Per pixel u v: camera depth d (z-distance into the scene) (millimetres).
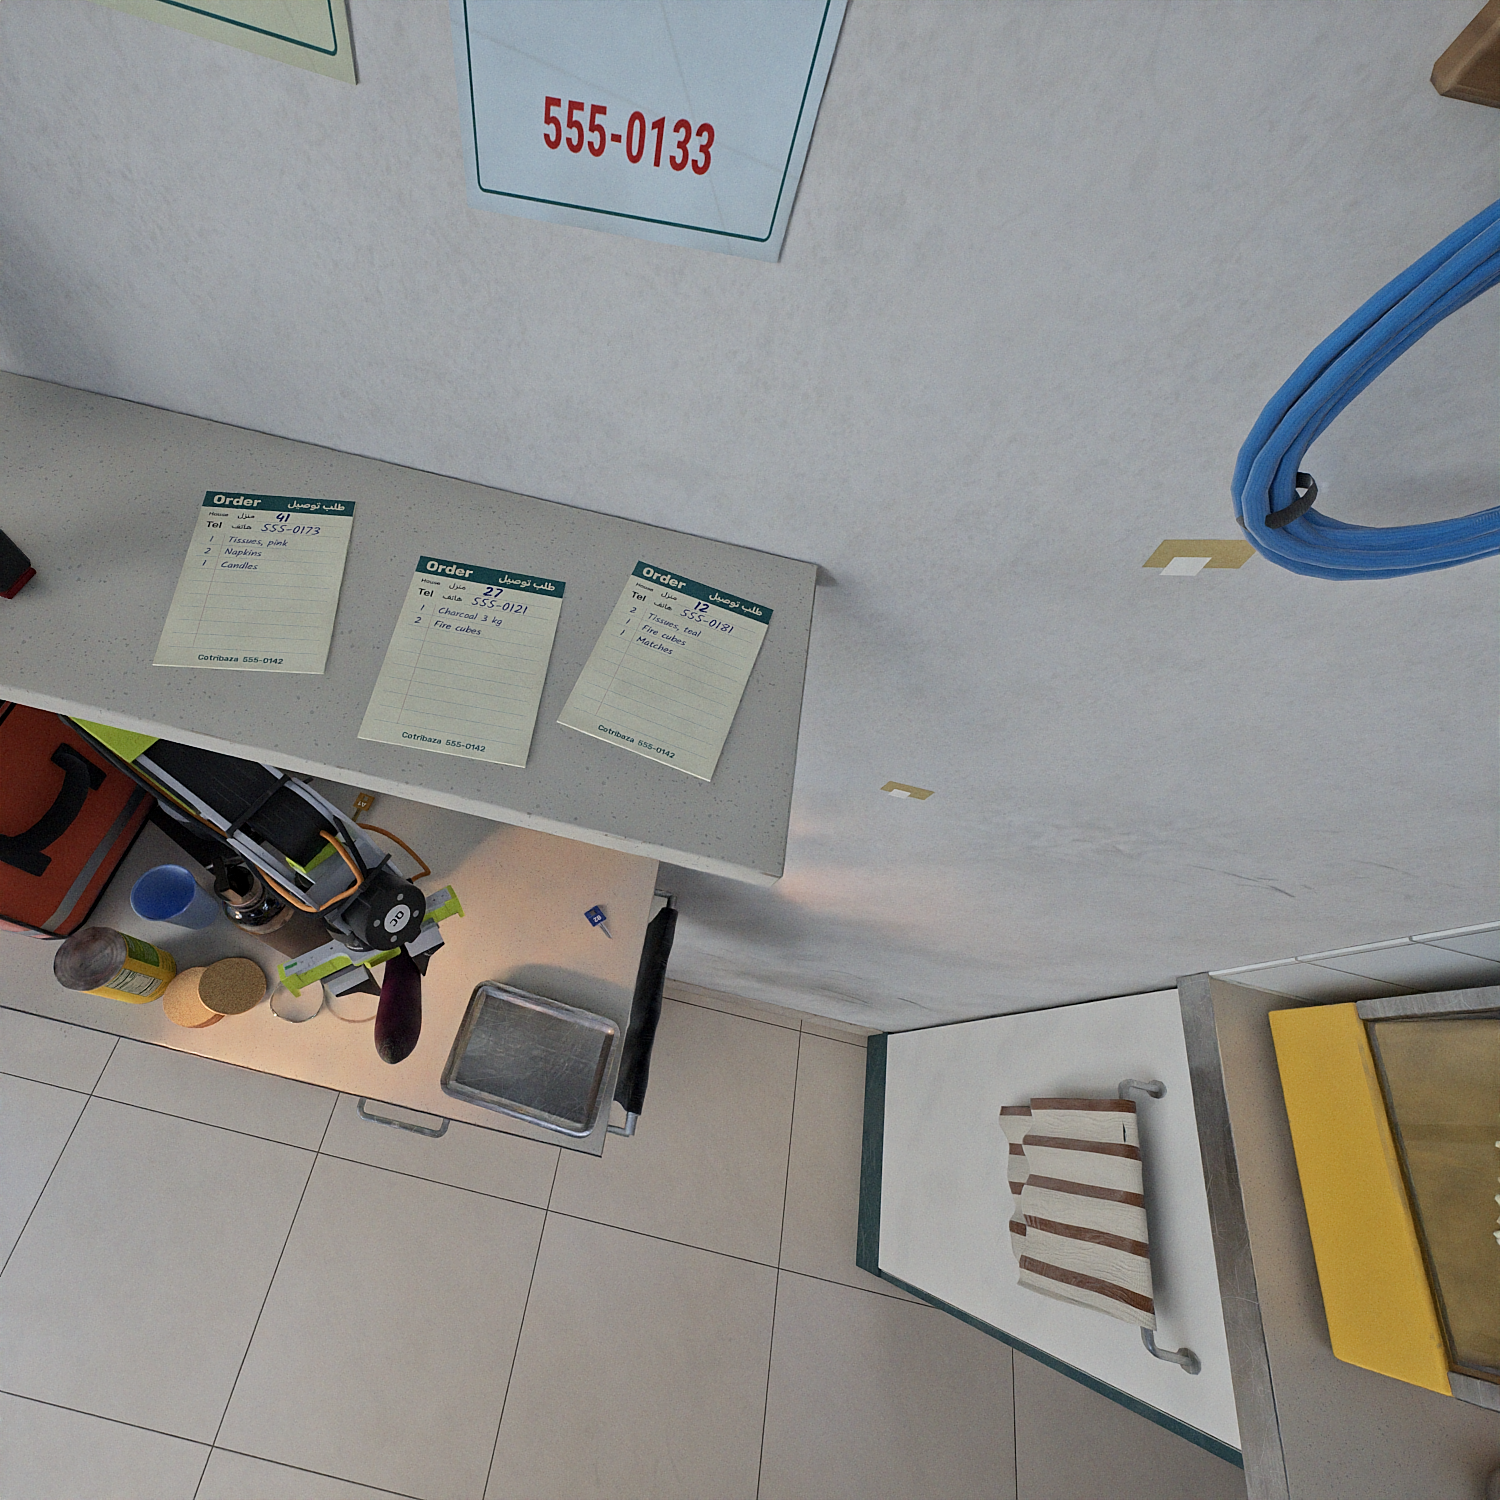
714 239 263
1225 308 248
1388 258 226
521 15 220
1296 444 236
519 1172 1474
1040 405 291
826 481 346
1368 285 233
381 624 349
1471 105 194
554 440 361
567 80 231
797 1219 1485
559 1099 730
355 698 330
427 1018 756
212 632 337
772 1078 1600
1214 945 746
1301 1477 621
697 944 1249
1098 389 281
